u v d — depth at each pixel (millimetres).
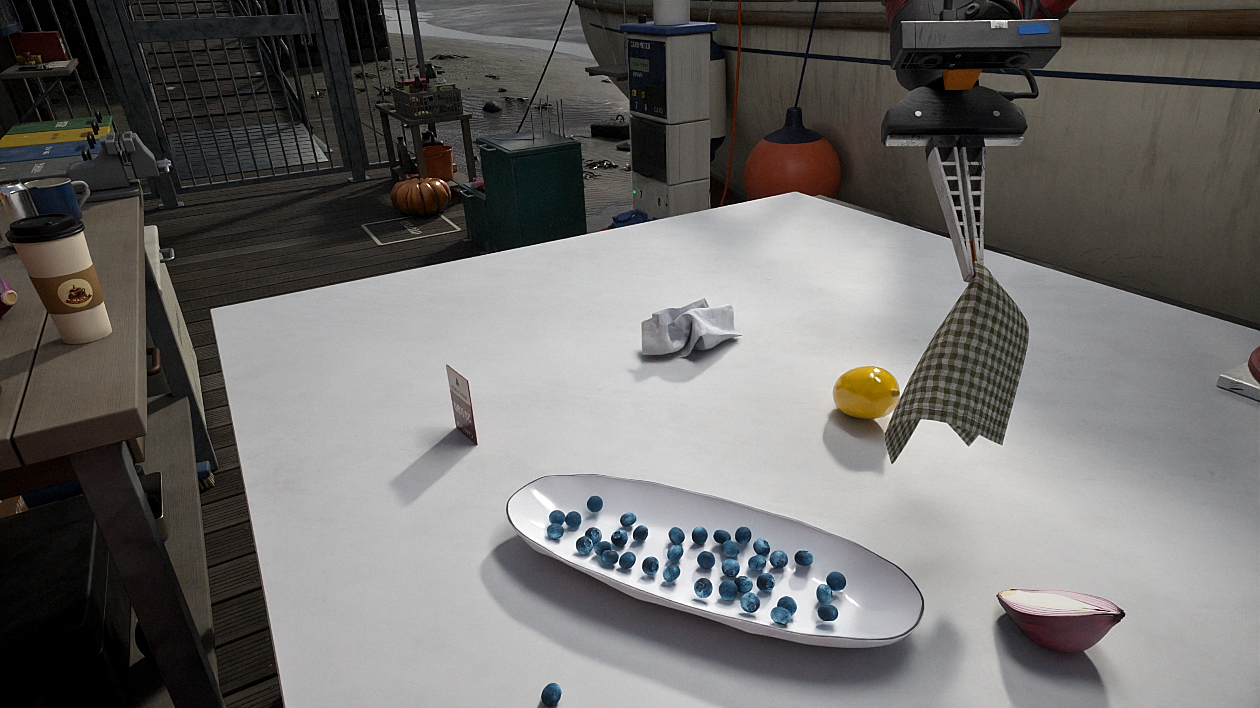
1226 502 761
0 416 915
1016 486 793
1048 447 853
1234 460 821
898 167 2479
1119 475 804
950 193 644
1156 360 1023
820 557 680
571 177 3600
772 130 3025
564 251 1519
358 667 617
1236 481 790
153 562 1025
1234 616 634
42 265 1031
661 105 2609
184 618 1075
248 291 3668
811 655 610
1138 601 650
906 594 625
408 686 599
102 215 1702
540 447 891
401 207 4634
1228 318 1135
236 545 2009
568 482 776
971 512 759
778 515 708
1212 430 873
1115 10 1748
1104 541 716
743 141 3292
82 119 3795
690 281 1347
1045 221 2095
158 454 1929
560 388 1016
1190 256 1808
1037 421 901
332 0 5106
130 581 1019
